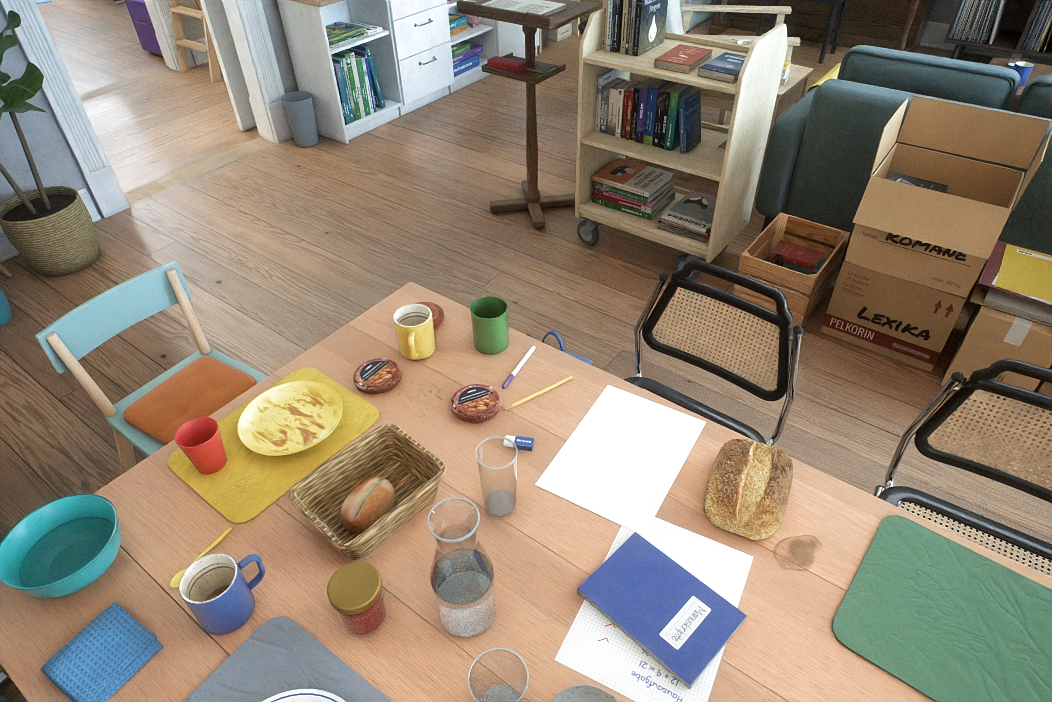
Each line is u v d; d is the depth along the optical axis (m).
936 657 0.958
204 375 1.700
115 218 3.515
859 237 2.378
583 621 1.016
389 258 3.159
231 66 4.086
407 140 4.153
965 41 4.695
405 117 4.427
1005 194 2.315
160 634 1.019
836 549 1.097
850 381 2.460
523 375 1.428
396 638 1.004
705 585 1.042
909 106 2.363
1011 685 0.927
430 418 1.341
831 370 2.507
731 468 1.138
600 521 1.149
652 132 2.724
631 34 2.572
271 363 2.620
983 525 1.465
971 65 2.457
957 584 1.041
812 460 2.190
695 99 2.638
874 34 5.116
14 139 3.099
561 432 1.304
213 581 1.042
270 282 3.036
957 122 2.301
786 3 5.368
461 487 1.211
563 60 5.191
